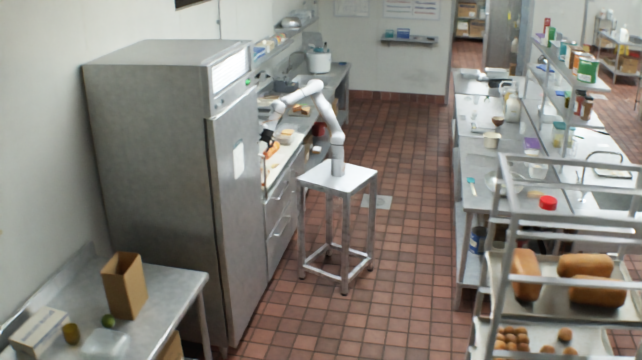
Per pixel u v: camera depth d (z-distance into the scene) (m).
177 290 2.754
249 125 3.336
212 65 2.715
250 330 3.801
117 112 2.864
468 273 3.996
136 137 2.902
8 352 2.234
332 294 4.206
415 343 3.669
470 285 3.869
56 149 2.679
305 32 7.669
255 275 3.706
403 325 3.851
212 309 3.292
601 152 3.593
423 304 4.074
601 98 9.456
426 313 3.973
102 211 3.164
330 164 4.261
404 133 7.565
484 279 2.501
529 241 4.400
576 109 4.085
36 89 2.472
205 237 3.076
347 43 8.801
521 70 8.847
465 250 3.769
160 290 2.749
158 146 2.896
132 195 3.066
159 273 2.891
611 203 3.947
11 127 2.319
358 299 4.143
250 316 3.655
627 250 3.505
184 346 3.623
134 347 2.340
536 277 1.933
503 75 6.858
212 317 3.320
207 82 2.688
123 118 2.871
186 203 3.008
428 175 6.267
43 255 2.619
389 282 4.346
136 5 3.318
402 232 5.081
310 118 5.318
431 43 8.526
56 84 2.626
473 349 2.635
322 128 6.833
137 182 3.021
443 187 5.967
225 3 4.797
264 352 3.592
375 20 8.558
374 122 7.989
